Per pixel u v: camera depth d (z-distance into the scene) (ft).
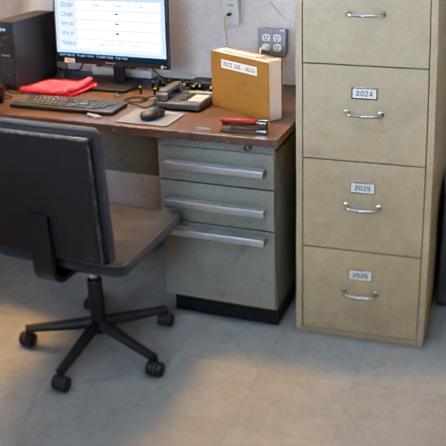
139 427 6.813
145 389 7.419
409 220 7.872
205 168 8.209
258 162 8.119
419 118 7.647
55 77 10.762
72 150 6.640
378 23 7.608
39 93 9.777
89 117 8.781
